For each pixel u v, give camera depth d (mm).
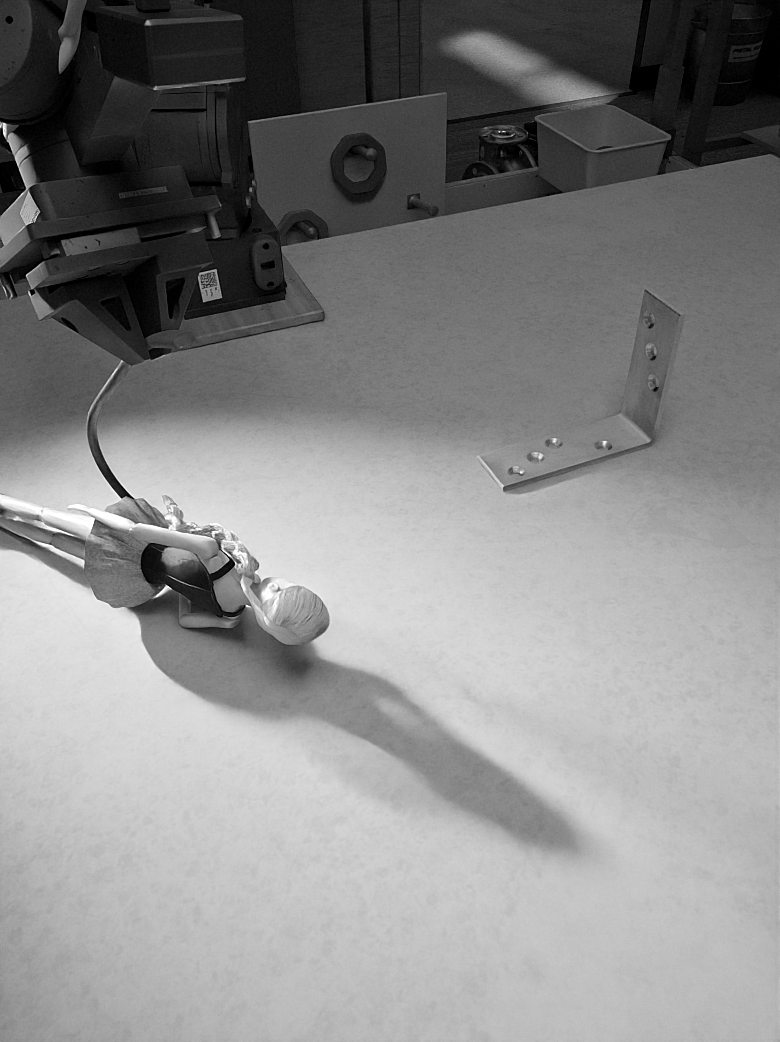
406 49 3328
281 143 1795
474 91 3792
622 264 873
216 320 783
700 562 559
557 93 3748
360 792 442
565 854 416
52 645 519
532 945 385
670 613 528
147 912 399
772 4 3554
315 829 428
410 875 410
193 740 467
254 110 2917
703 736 463
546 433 665
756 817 428
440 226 949
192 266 446
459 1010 366
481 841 422
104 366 750
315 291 843
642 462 637
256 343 773
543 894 402
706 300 815
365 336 778
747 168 1055
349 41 3165
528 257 889
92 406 529
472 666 501
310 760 457
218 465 644
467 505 605
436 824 429
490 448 653
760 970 375
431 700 484
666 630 518
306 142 1813
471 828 427
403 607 536
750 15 3539
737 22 3353
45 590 553
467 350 757
